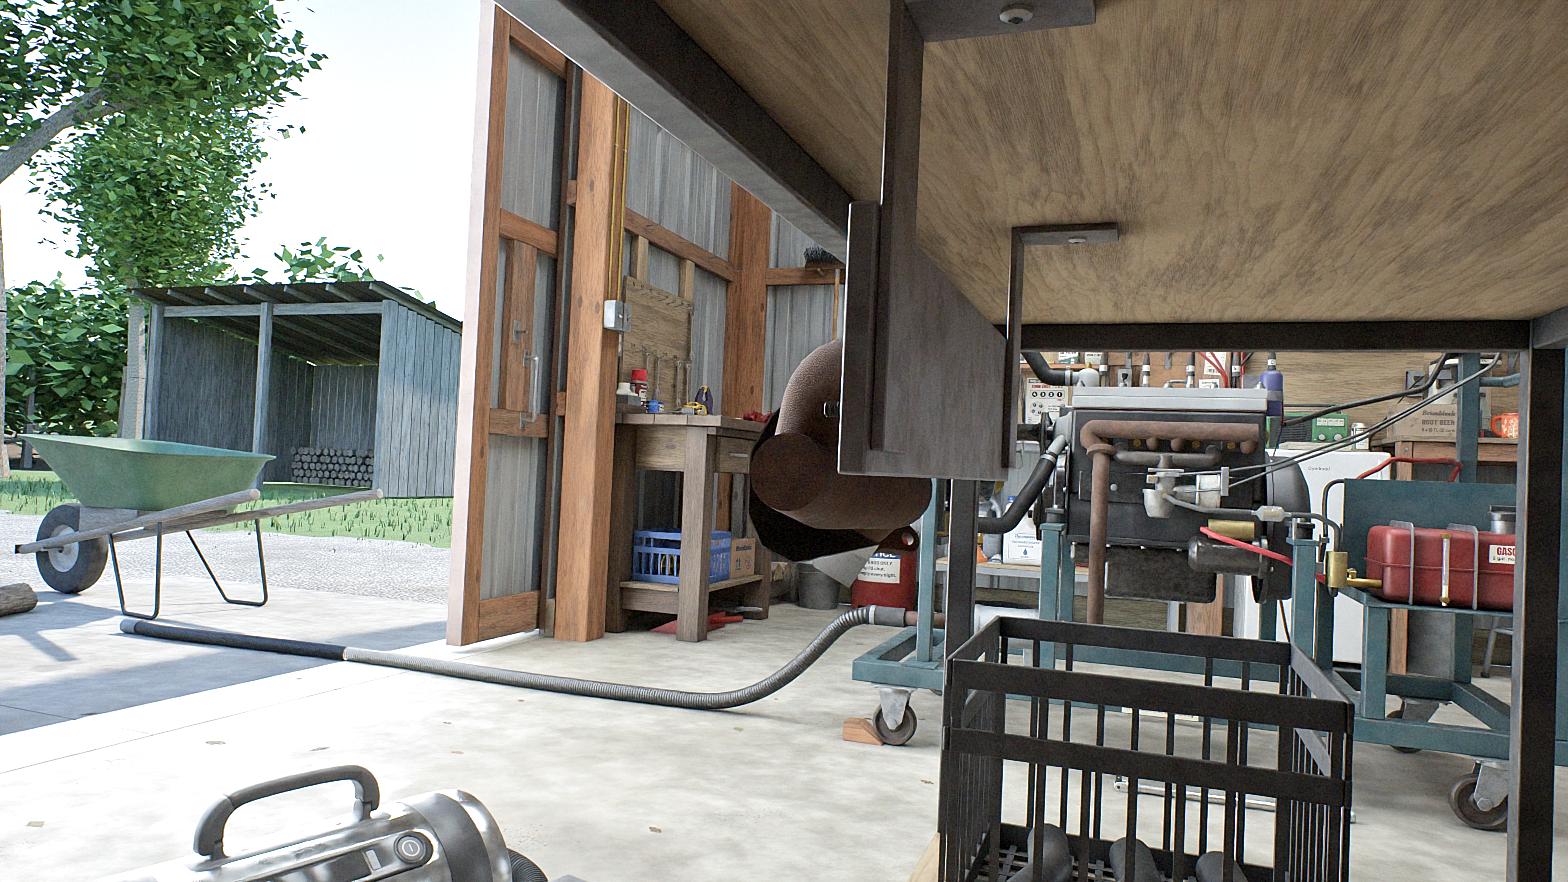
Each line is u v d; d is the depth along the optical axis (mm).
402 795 1925
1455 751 2021
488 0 3385
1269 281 920
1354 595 2192
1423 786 2298
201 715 2428
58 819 1725
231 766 2052
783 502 494
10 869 1517
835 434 506
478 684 2894
